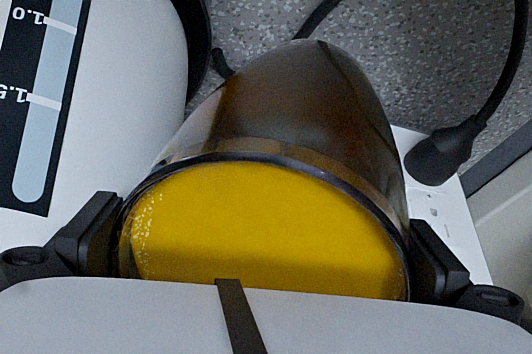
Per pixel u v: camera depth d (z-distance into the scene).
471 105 0.393
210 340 0.080
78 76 0.201
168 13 0.260
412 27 0.331
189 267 0.165
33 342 0.077
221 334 0.082
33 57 0.193
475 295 0.126
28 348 0.076
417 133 0.395
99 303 0.090
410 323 0.094
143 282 0.102
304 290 0.162
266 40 0.332
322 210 0.146
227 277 0.164
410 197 0.354
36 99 0.187
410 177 0.361
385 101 0.383
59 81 0.194
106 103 0.206
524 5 0.308
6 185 0.170
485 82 0.375
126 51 0.223
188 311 0.089
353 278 0.156
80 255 0.131
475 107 0.395
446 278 0.133
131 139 0.211
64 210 0.178
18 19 0.197
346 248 0.151
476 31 0.338
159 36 0.246
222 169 0.145
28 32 0.197
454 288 0.133
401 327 0.092
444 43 0.344
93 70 0.207
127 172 0.205
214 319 0.087
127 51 0.224
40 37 0.198
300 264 0.157
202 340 0.080
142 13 0.239
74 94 0.197
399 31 0.333
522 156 0.503
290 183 0.143
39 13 0.202
